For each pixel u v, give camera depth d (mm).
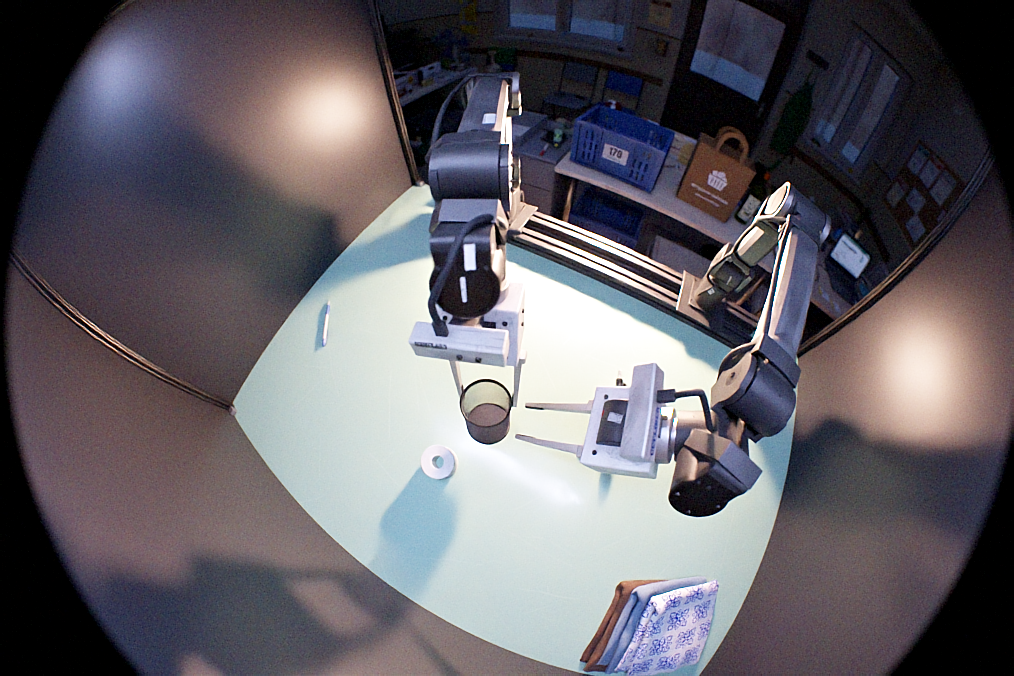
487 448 532
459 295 230
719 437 197
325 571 308
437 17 2193
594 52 2057
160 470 166
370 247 783
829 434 366
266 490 393
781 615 197
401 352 627
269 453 497
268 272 561
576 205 1528
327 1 276
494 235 232
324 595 249
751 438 209
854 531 171
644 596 341
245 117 317
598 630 336
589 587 394
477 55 2574
